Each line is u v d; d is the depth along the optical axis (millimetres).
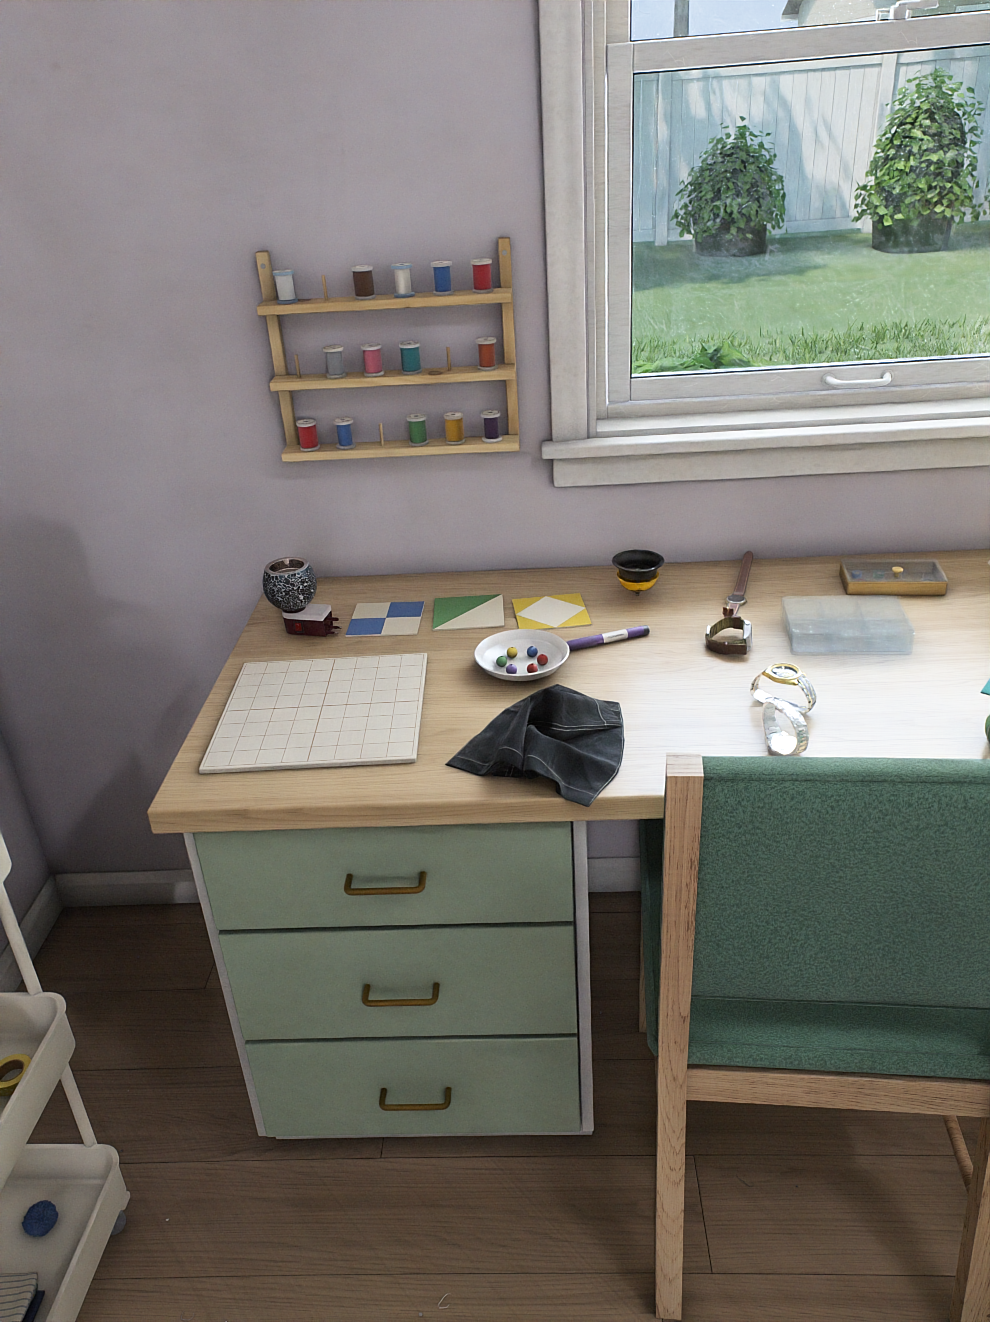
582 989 1445
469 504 1782
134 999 1998
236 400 1707
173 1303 1497
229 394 1703
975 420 1668
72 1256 1428
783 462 1717
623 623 1627
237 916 1374
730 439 1673
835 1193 1579
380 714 1416
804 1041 1244
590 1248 1526
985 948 1088
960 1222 1532
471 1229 1561
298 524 1810
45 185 1561
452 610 1697
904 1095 1249
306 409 1711
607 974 1979
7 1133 1199
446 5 1435
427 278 1606
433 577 1824
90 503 1803
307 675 1524
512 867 1320
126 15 1454
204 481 1777
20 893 2090
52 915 2192
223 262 1604
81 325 1657
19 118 1519
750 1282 1473
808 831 1010
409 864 1323
